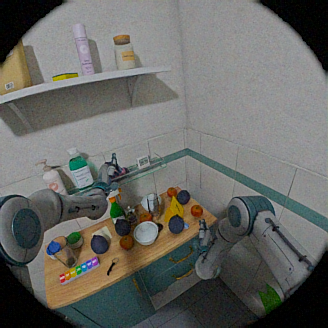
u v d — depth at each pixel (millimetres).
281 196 602
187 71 849
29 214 194
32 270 828
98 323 760
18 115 541
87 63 560
